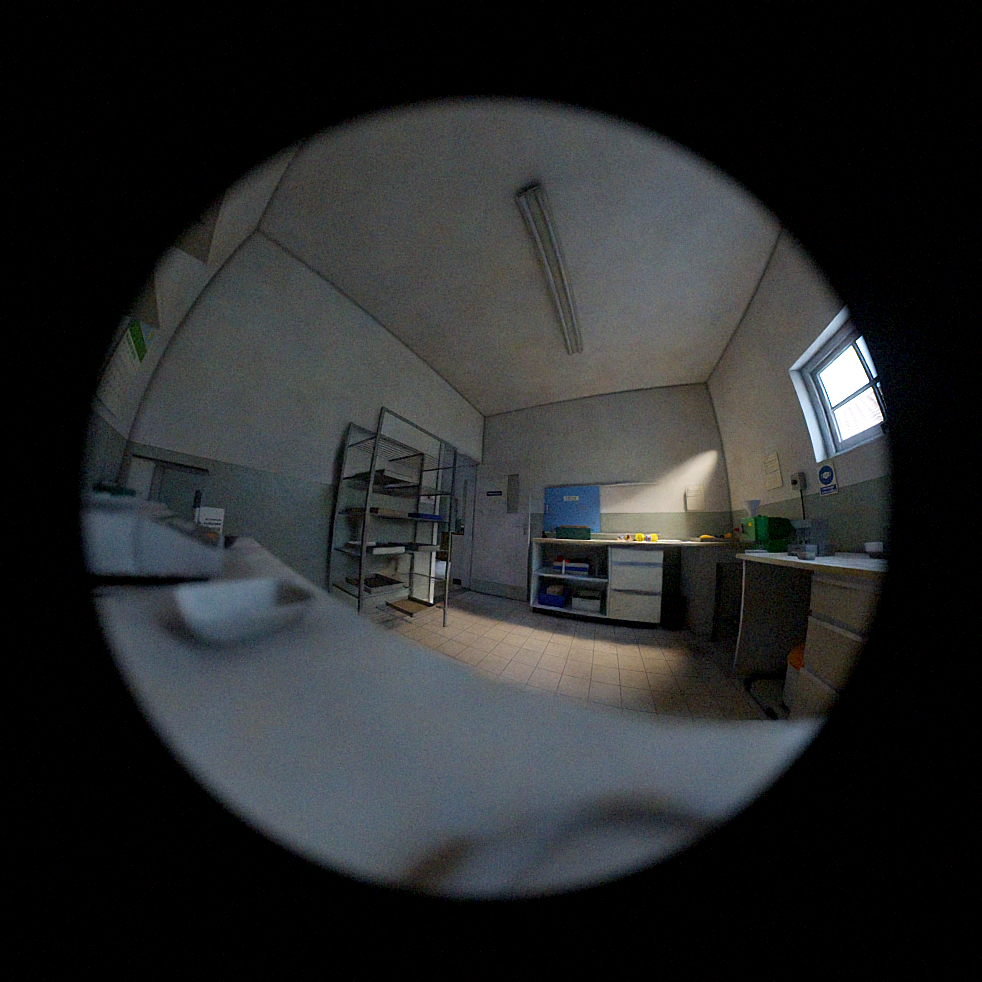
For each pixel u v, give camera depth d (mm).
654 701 854
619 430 2643
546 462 3085
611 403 2736
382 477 1516
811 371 741
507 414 3539
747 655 855
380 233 1003
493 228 1016
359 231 962
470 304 1653
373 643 121
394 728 61
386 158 556
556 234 989
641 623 1822
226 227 435
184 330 600
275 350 1082
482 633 1813
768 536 1061
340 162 520
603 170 580
